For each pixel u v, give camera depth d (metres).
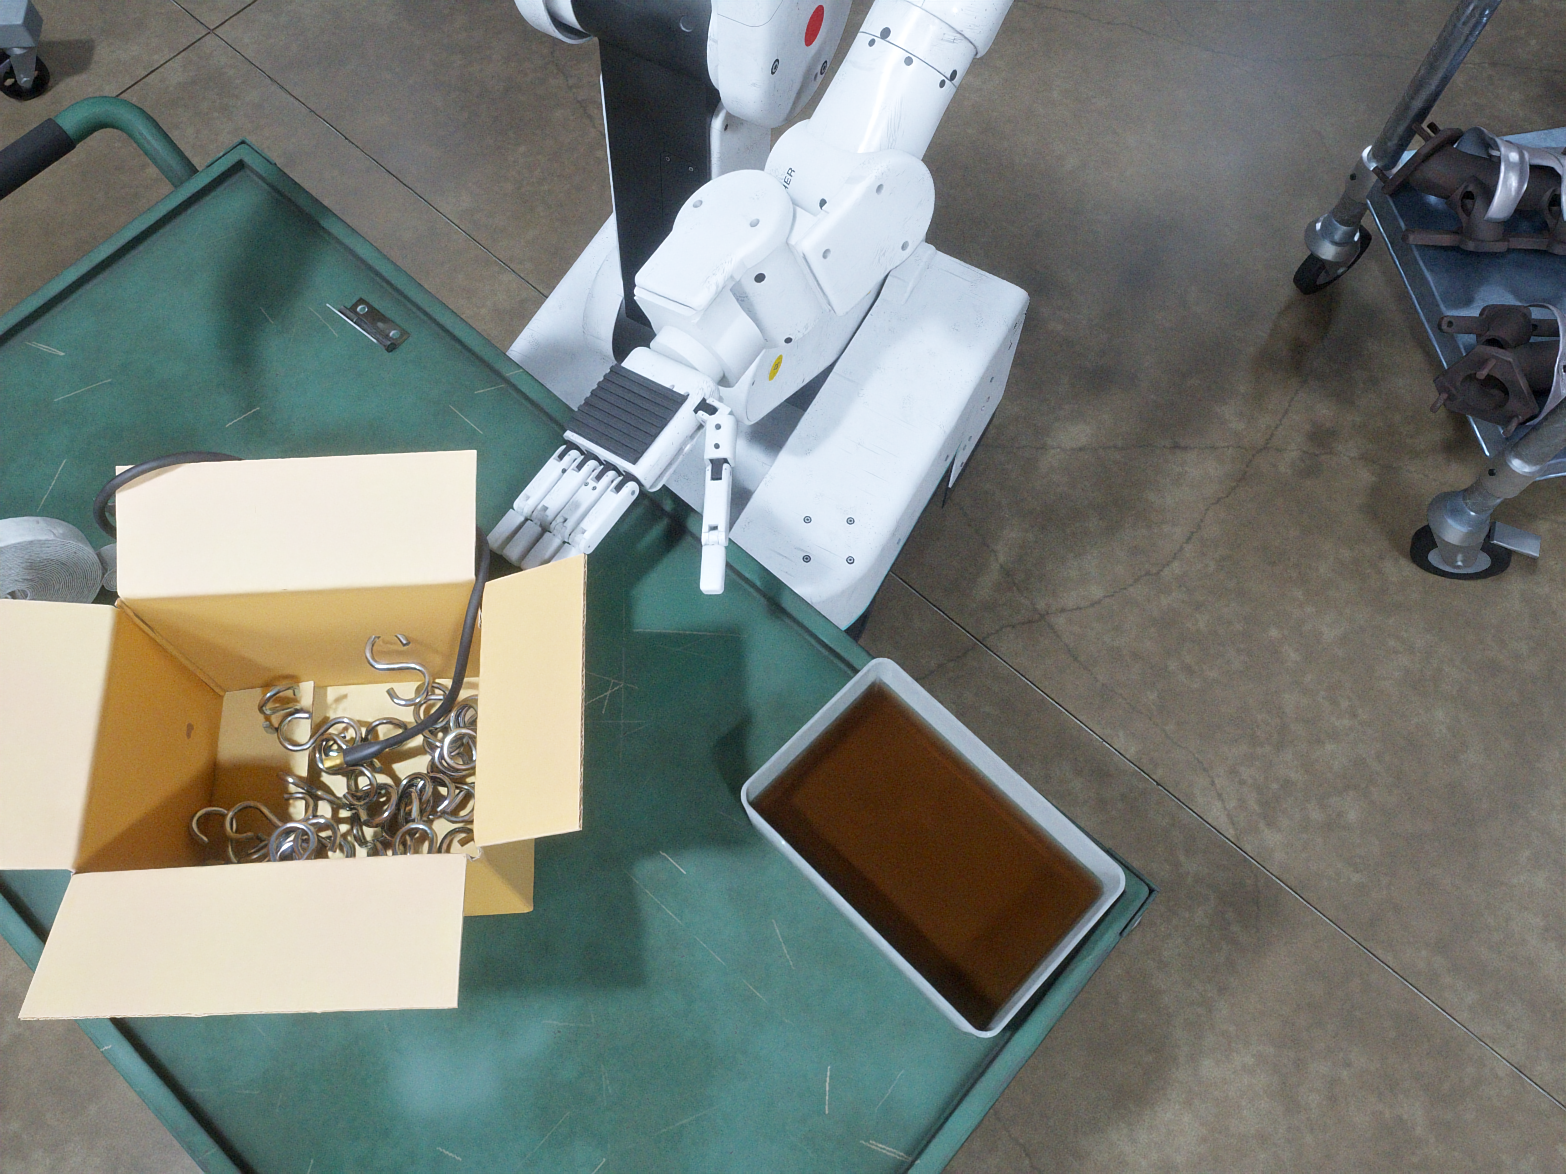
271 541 0.710
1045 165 2.121
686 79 0.968
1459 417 1.931
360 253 0.988
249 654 0.795
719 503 0.800
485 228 2.066
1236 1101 1.548
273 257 1.001
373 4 2.261
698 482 1.637
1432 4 2.269
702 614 0.882
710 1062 0.766
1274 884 1.652
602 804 0.828
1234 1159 1.522
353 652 0.801
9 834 0.642
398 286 0.975
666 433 0.826
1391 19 2.254
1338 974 1.607
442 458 0.719
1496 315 1.594
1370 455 1.904
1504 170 1.594
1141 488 1.881
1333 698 1.753
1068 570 1.828
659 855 0.815
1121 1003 1.593
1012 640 1.785
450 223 2.070
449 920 0.628
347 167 2.115
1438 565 1.800
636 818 0.825
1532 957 1.616
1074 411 1.933
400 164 2.118
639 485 0.833
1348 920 1.634
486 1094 0.759
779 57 0.902
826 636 0.863
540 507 0.842
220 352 0.965
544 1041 0.771
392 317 0.978
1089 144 2.139
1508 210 1.614
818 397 1.501
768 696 0.858
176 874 0.643
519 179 2.106
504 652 0.688
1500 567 1.750
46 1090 1.549
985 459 1.900
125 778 0.709
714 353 0.840
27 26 2.042
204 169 1.020
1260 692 1.756
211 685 0.830
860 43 0.845
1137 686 1.759
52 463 0.927
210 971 0.611
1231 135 2.148
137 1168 1.515
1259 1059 1.567
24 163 0.990
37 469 0.925
